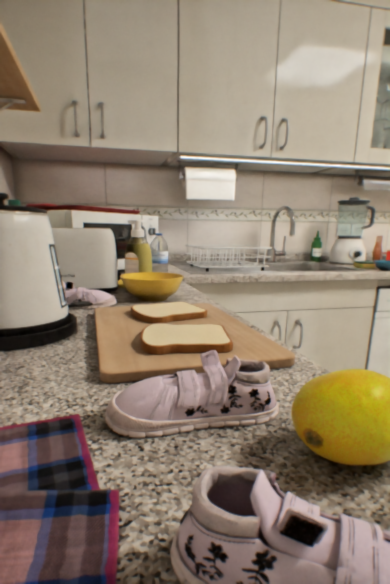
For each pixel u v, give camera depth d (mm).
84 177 1714
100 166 1718
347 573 131
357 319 1543
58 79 1317
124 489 225
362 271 1520
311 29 1466
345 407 227
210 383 296
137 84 1376
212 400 292
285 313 1461
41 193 1690
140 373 385
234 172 1672
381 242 1934
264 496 153
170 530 194
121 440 278
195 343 440
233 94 1459
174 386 295
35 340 495
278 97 1499
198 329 503
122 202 1777
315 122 1557
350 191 2025
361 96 1576
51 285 523
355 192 2033
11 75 773
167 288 805
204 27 1380
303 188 1961
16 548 181
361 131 1611
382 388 238
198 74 1414
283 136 1541
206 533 152
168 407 285
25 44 1272
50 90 1320
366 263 1648
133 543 186
